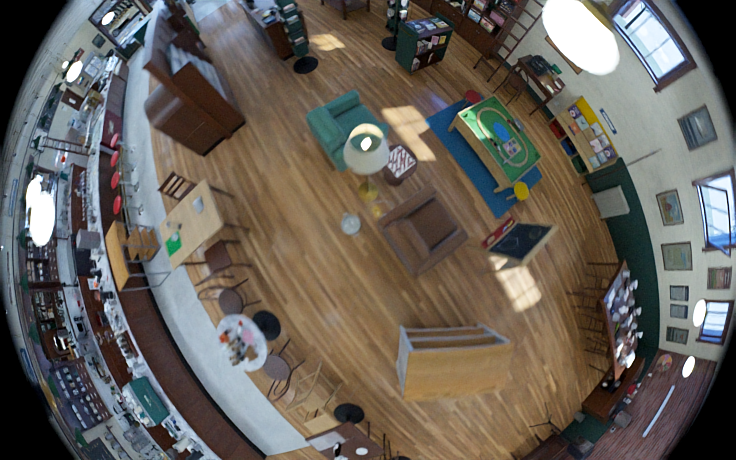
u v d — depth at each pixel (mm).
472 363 1914
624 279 1978
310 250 2938
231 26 3536
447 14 3156
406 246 2151
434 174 3060
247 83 3264
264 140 3119
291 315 2836
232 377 2692
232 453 1959
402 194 3025
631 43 801
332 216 2989
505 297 2865
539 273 2901
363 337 2809
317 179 3046
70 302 1590
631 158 1877
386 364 2763
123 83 3283
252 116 3174
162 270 2874
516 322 2818
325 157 3082
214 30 3551
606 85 1670
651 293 2007
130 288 2320
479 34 2985
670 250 1430
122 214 2781
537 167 3096
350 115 2698
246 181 3045
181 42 1821
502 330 2807
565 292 2858
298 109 3178
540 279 2890
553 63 2338
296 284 2885
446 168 3072
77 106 2358
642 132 1446
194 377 2592
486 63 3016
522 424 2555
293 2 1911
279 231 2964
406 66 3048
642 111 1270
